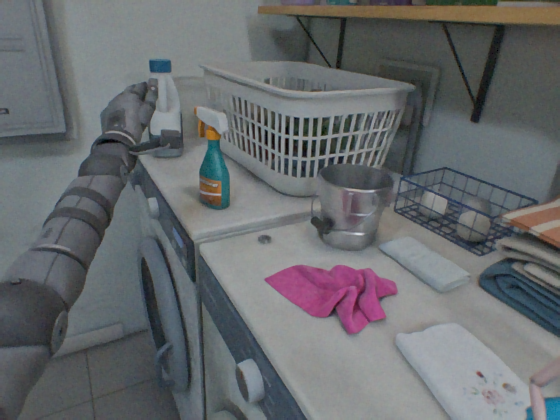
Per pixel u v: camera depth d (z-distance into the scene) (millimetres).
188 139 1409
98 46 1316
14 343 296
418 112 1132
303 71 1396
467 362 509
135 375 1656
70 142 1398
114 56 1351
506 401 460
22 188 1388
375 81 1121
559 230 601
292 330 573
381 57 1309
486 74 995
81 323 1721
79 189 459
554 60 861
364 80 1157
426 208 868
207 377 920
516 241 623
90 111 1387
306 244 793
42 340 311
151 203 1057
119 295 1752
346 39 1446
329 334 569
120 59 1363
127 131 587
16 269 362
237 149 1160
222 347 757
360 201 713
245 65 1330
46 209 1455
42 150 1367
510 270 638
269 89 879
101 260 1642
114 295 1740
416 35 1171
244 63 1326
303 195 991
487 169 1043
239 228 867
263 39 1573
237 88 1037
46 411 1490
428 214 900
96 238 440
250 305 618
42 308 316
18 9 1088
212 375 871
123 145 562
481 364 507
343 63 1484
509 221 630
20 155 1342
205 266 754
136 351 1772
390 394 482
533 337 583
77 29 1269
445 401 461
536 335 587
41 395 1550
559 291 570
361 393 481
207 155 878
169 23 1388
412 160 1266
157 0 1341
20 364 279
